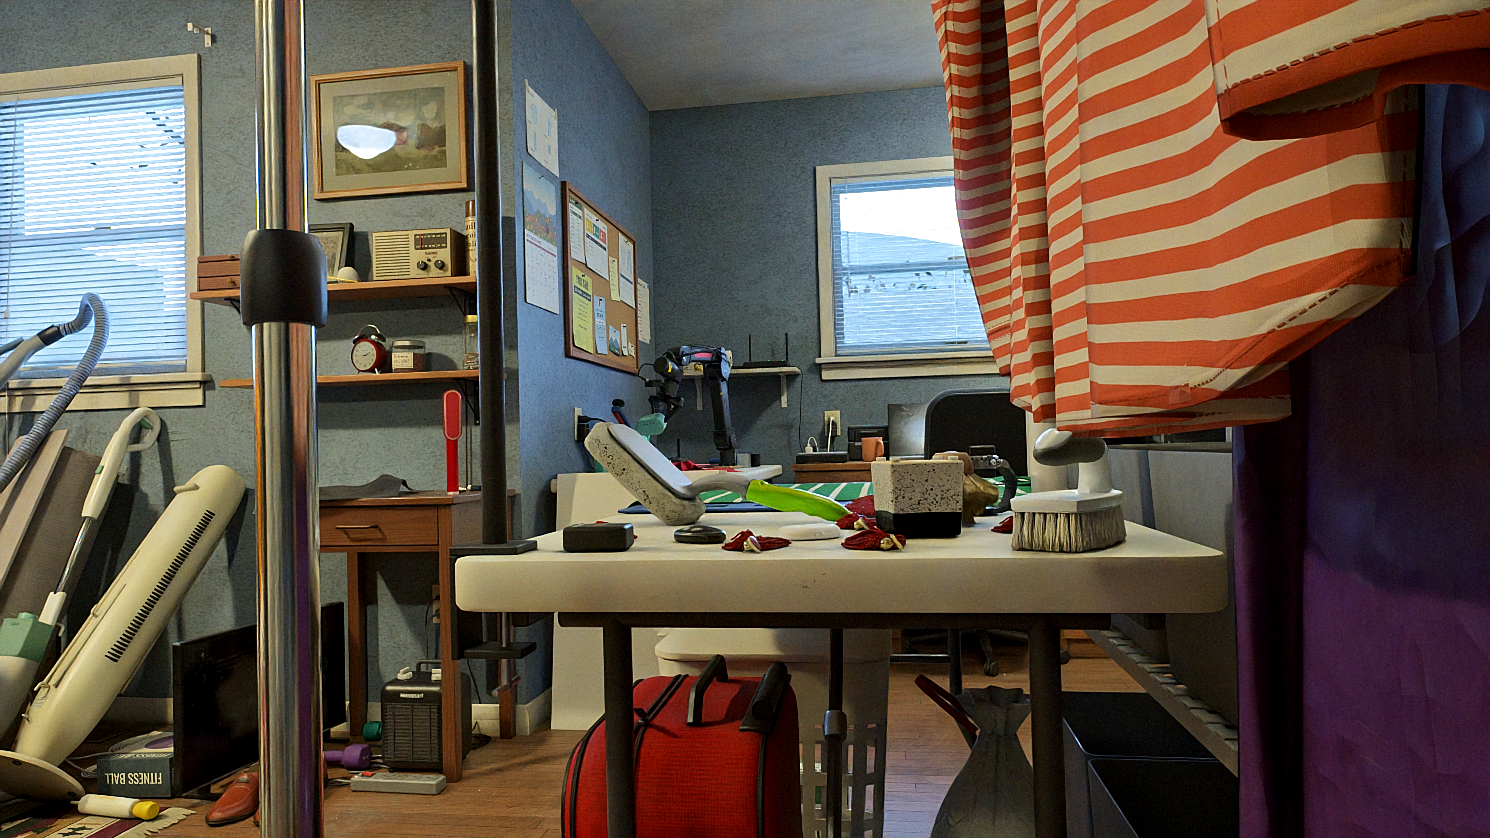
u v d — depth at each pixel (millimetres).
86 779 2418
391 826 2058
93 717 2269
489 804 2171
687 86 4126
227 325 2888
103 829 2061
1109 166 309
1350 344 436
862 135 4249
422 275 2616
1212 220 252
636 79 4032
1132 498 1132
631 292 3955
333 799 2229
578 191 3274
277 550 448
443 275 2608
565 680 2756
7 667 2358
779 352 4291
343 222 2832
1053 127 449
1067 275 438
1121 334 308
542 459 2900
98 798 2146
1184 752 1763
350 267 2679
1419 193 184
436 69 2763
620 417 3306
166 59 2923
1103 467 812
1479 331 335
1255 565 526
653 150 4407
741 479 1029
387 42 2821
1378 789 426
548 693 2866
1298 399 519
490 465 805
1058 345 449
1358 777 444
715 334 4341
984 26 651
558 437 3049
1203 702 918
